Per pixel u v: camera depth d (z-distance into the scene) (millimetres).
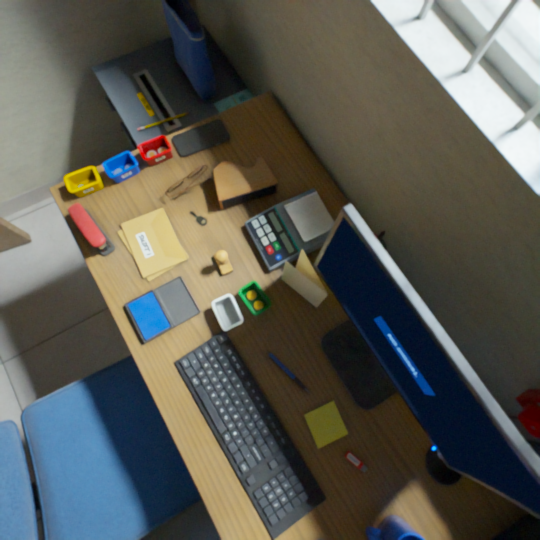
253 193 952
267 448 796
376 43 643
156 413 1074
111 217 951
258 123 1064
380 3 600
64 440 1037
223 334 860
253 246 951
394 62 628
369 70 693
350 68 739
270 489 776
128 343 861
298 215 922
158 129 1176
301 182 1016
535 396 707
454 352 495
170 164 1007
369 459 819
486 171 573
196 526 1080
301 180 1018
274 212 935
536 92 539
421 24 592
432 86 583
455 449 644
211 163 1016
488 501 811
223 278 921
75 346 1555
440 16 599
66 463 1019
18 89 1257
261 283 923
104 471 1026
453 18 593
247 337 881
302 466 793
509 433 469
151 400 1083
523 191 534
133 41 1312
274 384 853
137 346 860
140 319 865
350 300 732
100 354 1551
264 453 793
